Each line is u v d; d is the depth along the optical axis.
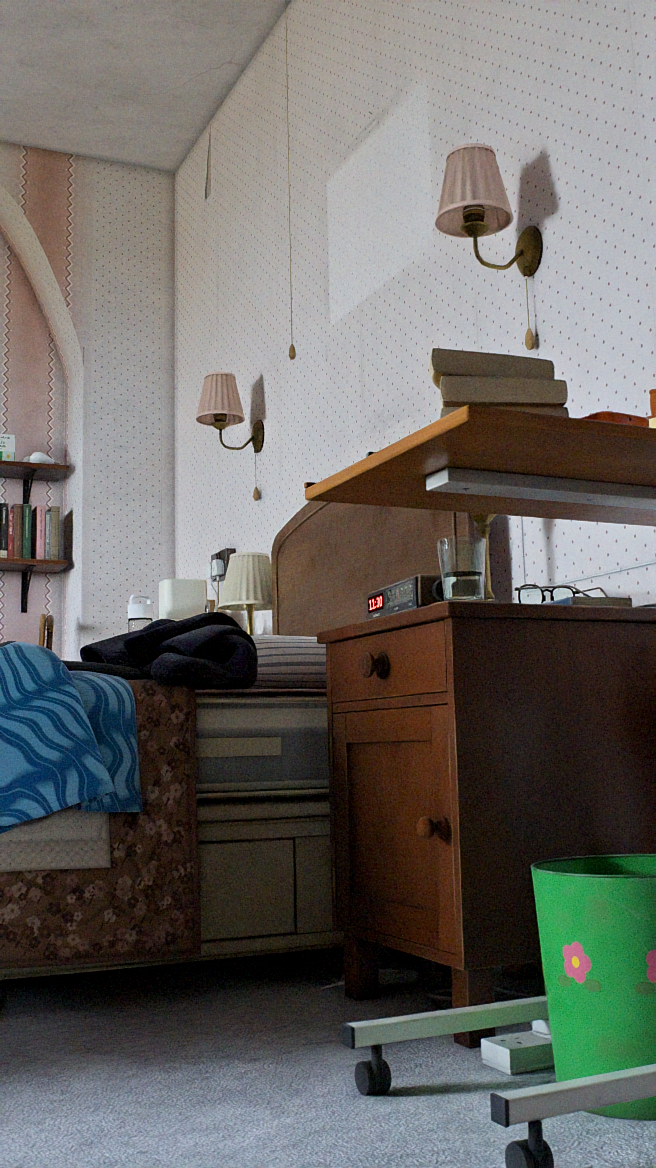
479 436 1.187
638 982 1.248
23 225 4.178
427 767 1.690
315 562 2.840
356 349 2.878
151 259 4.308
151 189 4.347
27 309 4.378
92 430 4.122
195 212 4.147
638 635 1.766
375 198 2.812
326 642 1.987
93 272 4.204
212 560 3.722
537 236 2.159
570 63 2.092
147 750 1.901
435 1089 1.384
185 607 3.456
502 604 1.654
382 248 2.767
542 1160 1.064
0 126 4.021
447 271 2.479
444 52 2.523
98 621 4.036
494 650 1.651
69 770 1.781
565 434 1.186
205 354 3.973
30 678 1.836
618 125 1.960
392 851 1.778
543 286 2.151
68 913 1.806
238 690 2.035
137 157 4.273
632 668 1.752
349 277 2.932
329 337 3.031
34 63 3.649
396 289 2.693
